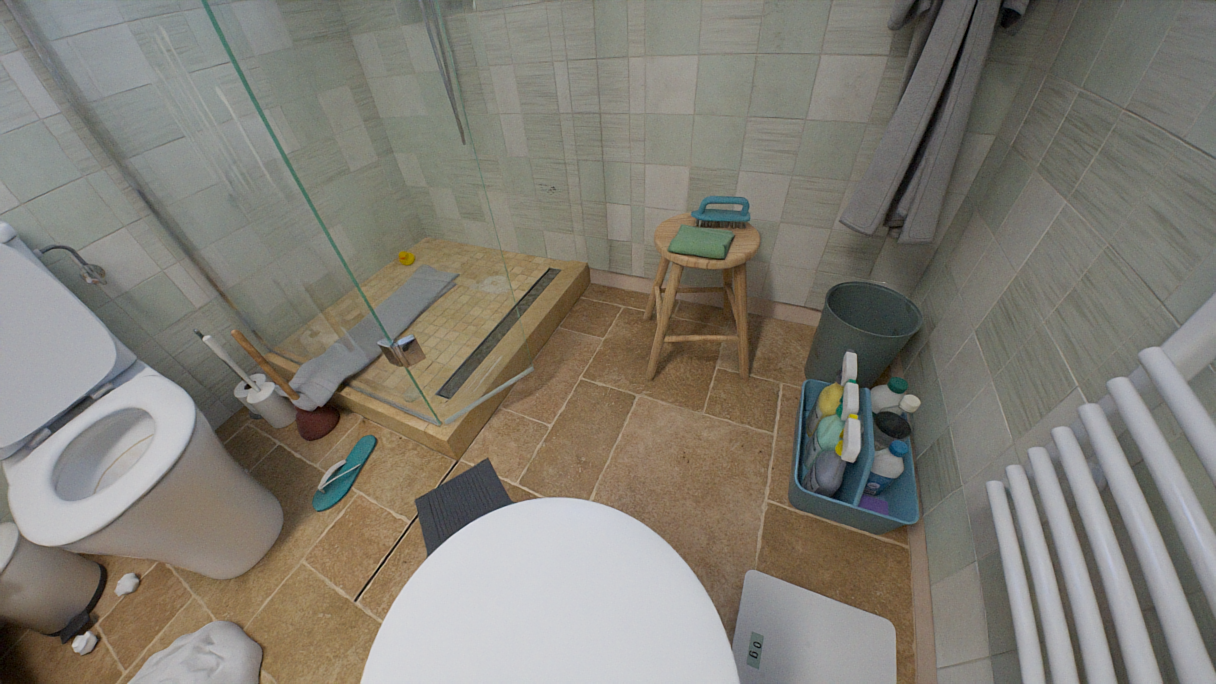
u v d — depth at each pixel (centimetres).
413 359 87.4
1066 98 58.6
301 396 115.6
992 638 50.1
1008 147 75.5
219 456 79.5
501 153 143.5
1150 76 41.2
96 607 84.5
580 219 148.6
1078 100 55.4
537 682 27.0
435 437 104.3
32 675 72.0
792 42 87.0
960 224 91.5
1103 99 50.0
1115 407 34.5
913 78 72.6
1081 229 52.0
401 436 118.4
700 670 27.0
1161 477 26.6
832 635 70.1
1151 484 34.2
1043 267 59.3
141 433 85.7
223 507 80.1
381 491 105.0
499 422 119.0
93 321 77.7
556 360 136.4
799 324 138.1
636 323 146.9
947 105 68.9
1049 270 57.7
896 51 79.6
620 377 127.8
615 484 100.7
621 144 122.2
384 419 115.6
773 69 92.3
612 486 100.4
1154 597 24.3
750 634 72.0
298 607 84.2
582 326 148.6
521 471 106.0
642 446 108.2
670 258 100.7
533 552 34.2
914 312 97.5
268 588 87.6
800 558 83.1
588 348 139.4
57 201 80.3
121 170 89.1
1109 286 45.3
